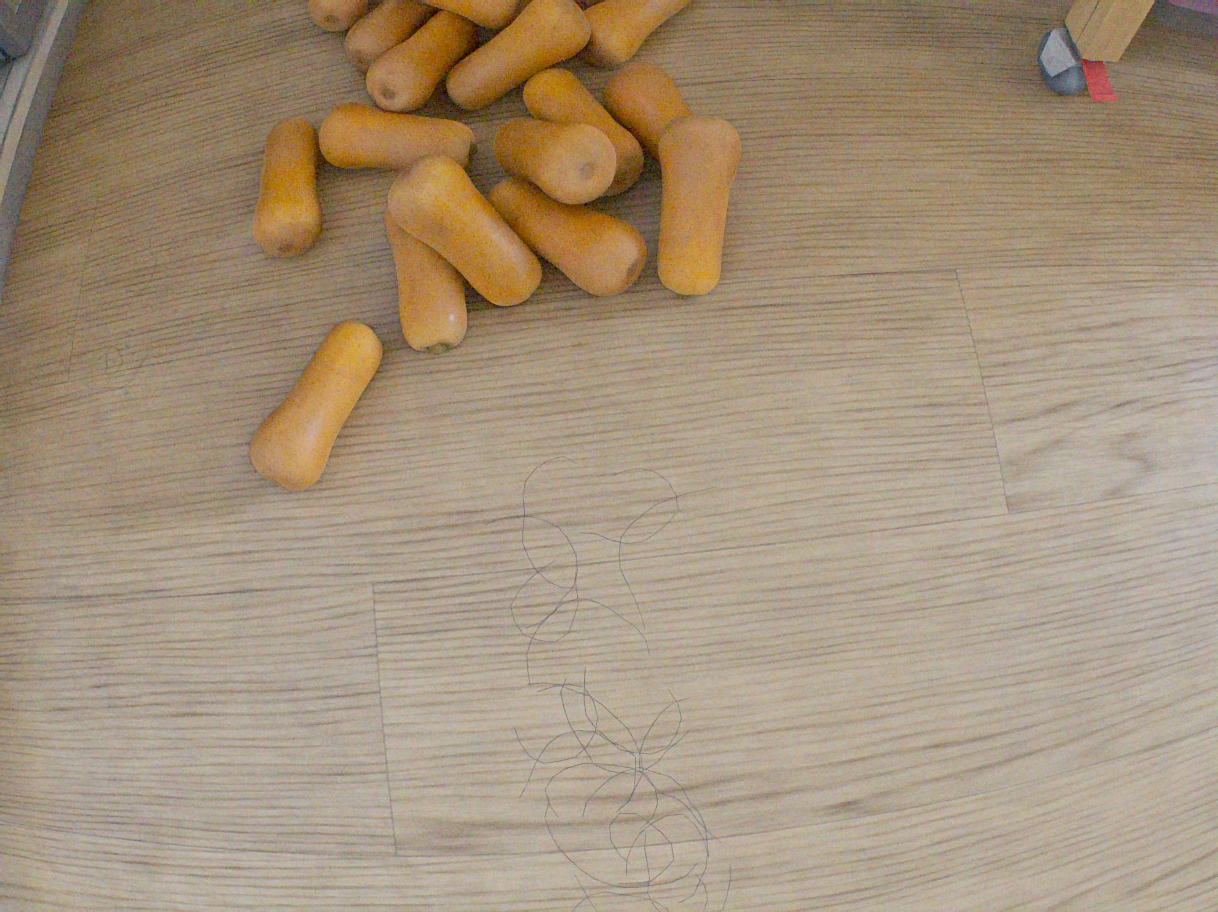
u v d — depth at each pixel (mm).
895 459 590
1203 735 522
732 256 634
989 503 578
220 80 717
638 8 641
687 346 618
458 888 537
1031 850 516
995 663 551
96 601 600
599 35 634
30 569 610
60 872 546
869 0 693
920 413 597
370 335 595
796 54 679
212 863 547
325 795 557
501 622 580
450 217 548
